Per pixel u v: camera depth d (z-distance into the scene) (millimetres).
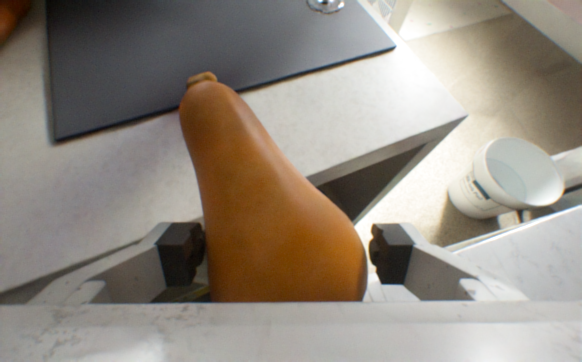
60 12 290
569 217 432
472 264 72
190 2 312
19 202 197
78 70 254
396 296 362
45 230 189
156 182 211
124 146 224
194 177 215
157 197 205
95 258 185
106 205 200
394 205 1052
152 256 78
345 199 582
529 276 385
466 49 1521
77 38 273
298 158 229
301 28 302
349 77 277
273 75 266
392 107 262
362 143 240
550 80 1444
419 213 1043
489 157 1016
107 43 273
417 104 266
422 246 81
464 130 1248
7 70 254
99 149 221
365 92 269
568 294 377
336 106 258
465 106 1318
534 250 404
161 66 263
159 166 217
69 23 283
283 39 292
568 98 1388
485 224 1038
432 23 1612
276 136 238
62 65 255
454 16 1659
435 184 1106
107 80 250
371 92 269
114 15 293
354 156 233
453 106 267
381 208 1043
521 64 1490
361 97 265
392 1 1350
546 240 412
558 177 864
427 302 50
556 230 421
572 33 1515
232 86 256
